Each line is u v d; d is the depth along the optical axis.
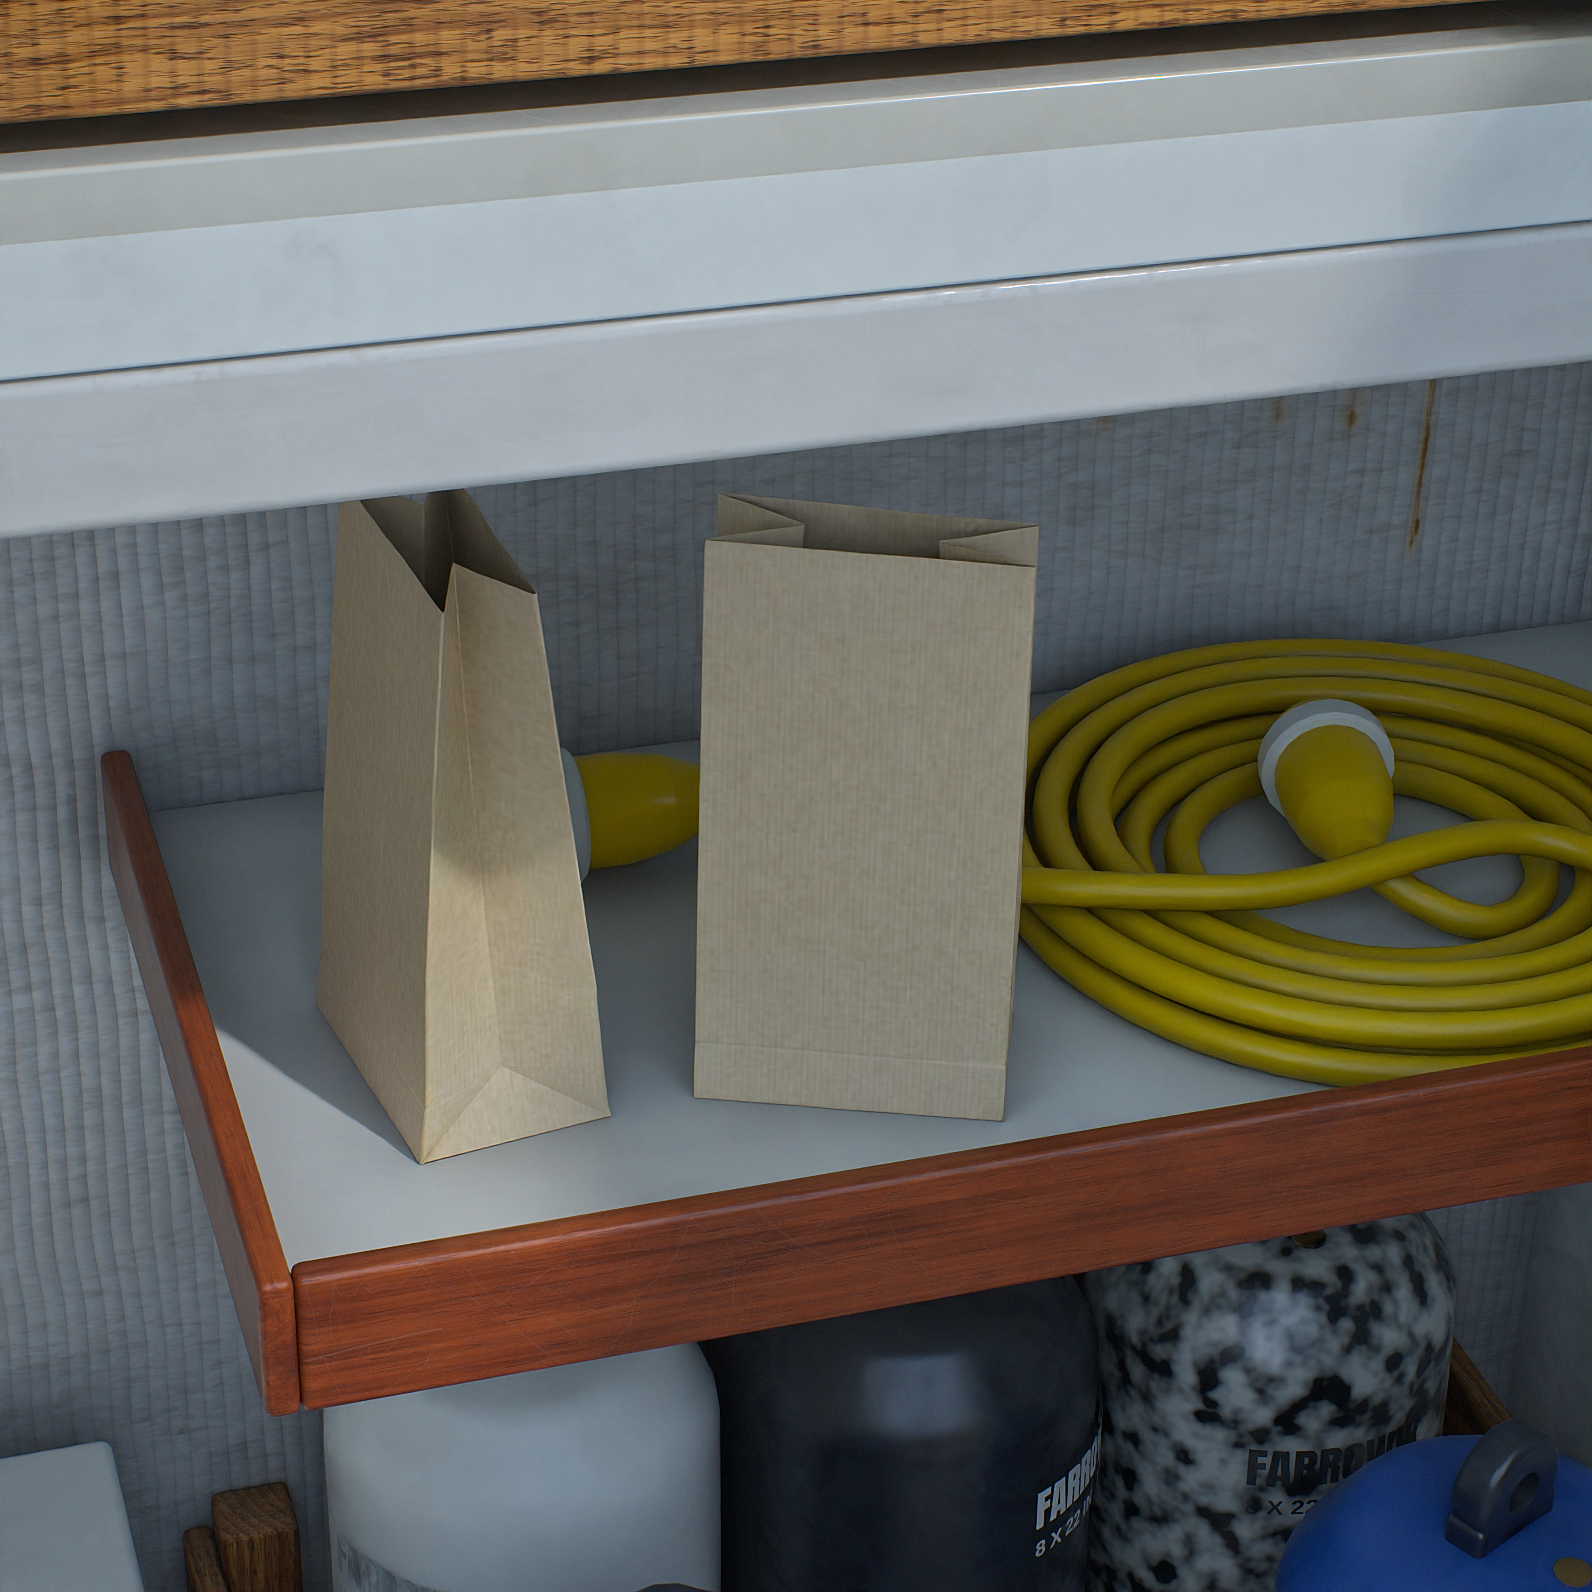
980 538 1.416
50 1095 1.763
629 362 1.072
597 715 1.751
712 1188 1.456
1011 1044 1.548
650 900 1.642
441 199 1.029
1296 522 1.817
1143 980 1.551
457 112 1.038
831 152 1.058
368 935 1.484
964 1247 1.431
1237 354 1.132
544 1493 1.733
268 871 1.656
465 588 1.388
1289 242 1.118
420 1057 1.447
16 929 1.713
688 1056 1.536
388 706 1.422
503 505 1.681
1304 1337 1.838
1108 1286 1.890
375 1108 1.499
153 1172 1.803
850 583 1.404
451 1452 1.737
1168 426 1.767
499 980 1.464
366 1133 1.484
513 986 1.465
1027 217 1.087
